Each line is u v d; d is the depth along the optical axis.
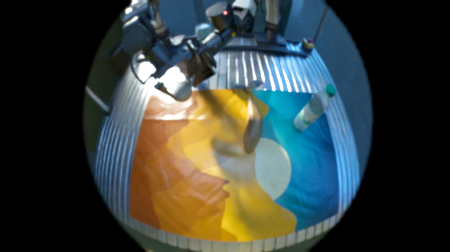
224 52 0.634
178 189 0.353
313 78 0.551
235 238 0.283
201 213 0.321
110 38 1.253
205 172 0.379
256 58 0.607
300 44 0.696
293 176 0.360
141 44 0.172
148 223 0.290
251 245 0.277
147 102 0.507
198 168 0.384
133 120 0.469
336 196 0.302
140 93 0.535
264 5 0.934
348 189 0.301
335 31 1.671
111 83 1.554
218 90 0.516
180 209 0.324
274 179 0.361
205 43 0.312
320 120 0.443
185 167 0.386
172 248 0.345
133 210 0.303
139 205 0.316
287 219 0.298
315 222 0.275
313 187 0.335
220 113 0.469
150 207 0.318
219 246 0.271
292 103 0.482
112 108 0.502
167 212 0.317
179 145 0.419
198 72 0.335
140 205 0.317
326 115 0.455
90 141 1.066
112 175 0.355
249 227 0.297
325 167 0.360
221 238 0.284
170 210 0.321
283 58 0.613
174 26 2.513
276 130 0.434
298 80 0.541
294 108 0.472
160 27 0.483
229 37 0.323
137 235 0.337
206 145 0.418
